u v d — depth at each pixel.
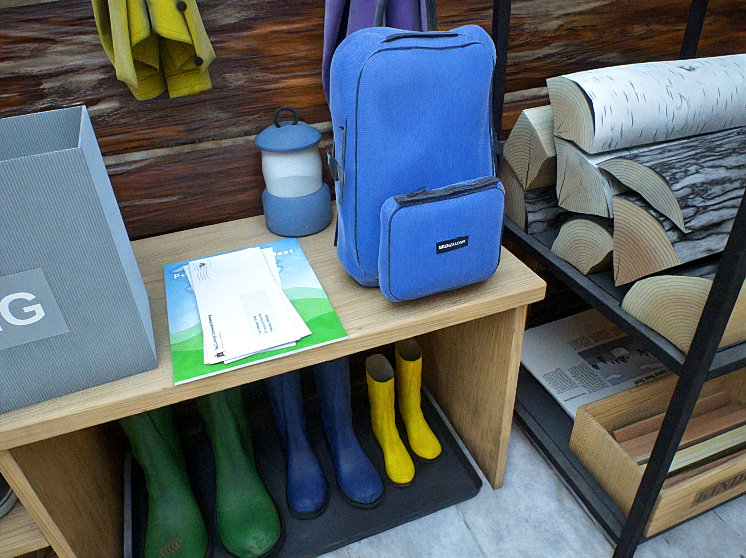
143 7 0.619
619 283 0.706
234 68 0.804
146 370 0.608
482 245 0.651
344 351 0.653
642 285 0.667
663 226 0.616
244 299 0.706
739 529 0.889
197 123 0.827
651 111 0.705
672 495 0.762
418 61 0.573
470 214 0.618
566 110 0.728
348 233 0.667
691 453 0.875
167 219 0.889
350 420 0.987
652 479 0.712
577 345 1.152
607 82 0.701
